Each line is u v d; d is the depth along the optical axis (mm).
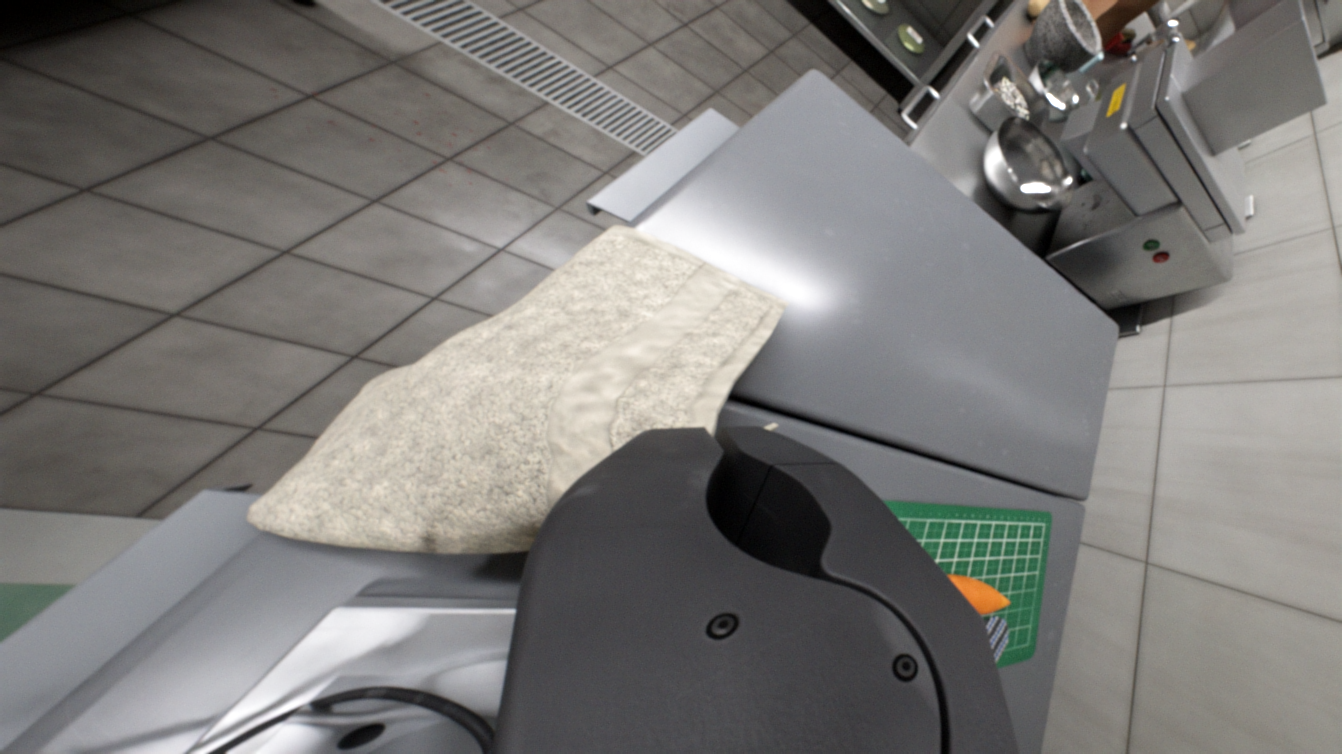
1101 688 506
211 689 155
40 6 597
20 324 553
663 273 263
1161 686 466
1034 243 767
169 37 660
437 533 157
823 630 58
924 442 398
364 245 754
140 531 582
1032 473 500
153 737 147
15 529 531
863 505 91
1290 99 447
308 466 176
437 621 182
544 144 948
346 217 746
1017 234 735
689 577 60
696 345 215
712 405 159
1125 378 772
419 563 191
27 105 579
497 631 193
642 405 153
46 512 544
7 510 530
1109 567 586
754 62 1333
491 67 909
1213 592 483
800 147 361
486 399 165
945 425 420
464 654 185
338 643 165
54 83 594
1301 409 531
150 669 148
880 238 404
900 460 376
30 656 148
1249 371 610
